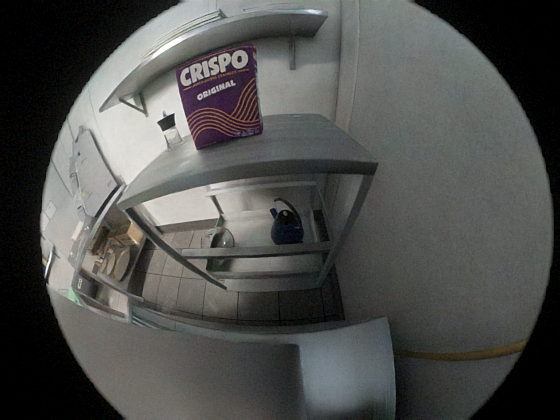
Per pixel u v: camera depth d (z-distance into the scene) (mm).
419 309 218
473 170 91
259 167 195
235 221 897
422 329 190
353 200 271
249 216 898
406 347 220
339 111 544
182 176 182
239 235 831
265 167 196
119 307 606
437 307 167
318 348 236
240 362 103
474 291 92
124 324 70
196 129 207
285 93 500
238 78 151
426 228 220
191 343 137
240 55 108
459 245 137
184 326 240
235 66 127
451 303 135
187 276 973
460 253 134
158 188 183
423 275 224
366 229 496
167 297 834
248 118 222
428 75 79
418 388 109
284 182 730
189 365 62
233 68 129
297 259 740
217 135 231
